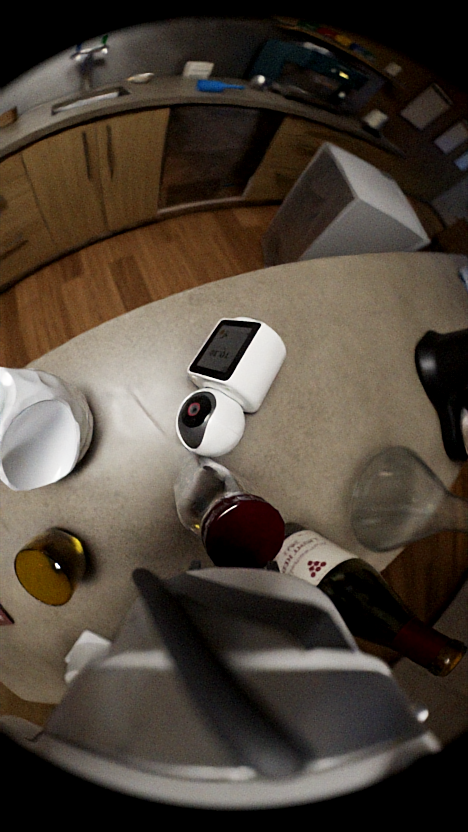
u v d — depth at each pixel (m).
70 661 0.184
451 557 1.888
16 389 0.139
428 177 1.769
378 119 0.659
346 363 0.392
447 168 1.415
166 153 0.698
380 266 0.454
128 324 0.303
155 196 0.967
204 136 0.661
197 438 0.253
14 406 0.137
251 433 0.337
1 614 0.182
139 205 0.979
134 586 0.275
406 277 0.484
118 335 0.299
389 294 0.450
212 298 0.337
